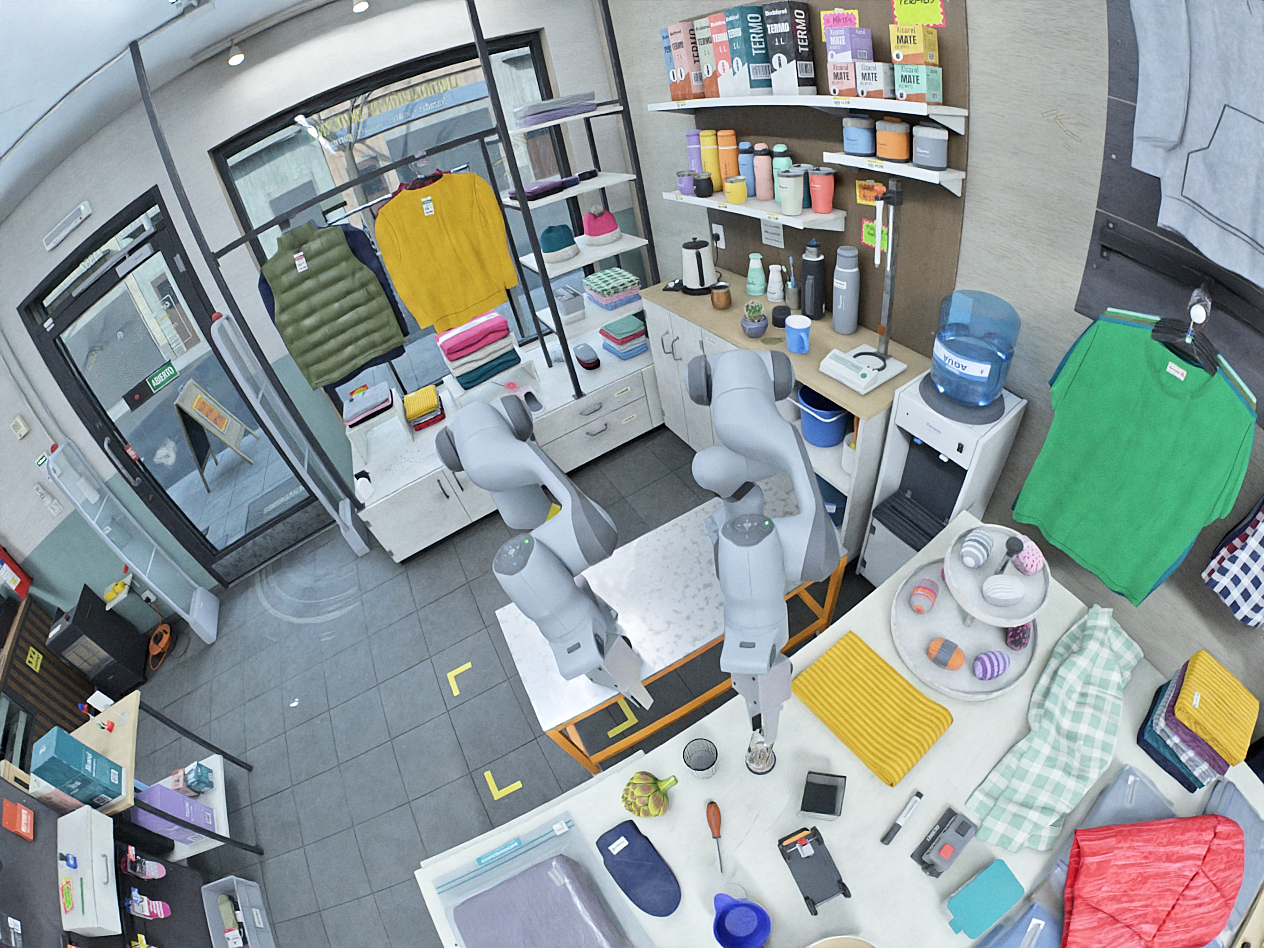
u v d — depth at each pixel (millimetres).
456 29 1658
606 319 2300
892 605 1046
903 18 850
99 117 811
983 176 989
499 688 1880
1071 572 1275
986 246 1106
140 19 479
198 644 2233
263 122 1502
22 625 1359
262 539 2572
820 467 1753
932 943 537
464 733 1747
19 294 968
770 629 617
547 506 1090
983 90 826
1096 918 377
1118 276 784
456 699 1863
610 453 2815
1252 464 581
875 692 913
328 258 1636
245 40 1144
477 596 2244
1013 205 959
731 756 909
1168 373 624
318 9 1249
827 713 904
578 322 2332
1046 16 538
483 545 2478
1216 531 725
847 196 1439
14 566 1355
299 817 1479
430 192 1723
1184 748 512
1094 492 903
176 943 710
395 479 2239
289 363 2183
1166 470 694
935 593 987
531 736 1712
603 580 1464
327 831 1441
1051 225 891
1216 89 226
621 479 2660
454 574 2366
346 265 1695
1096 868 435
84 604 1703
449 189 1757
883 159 1122
